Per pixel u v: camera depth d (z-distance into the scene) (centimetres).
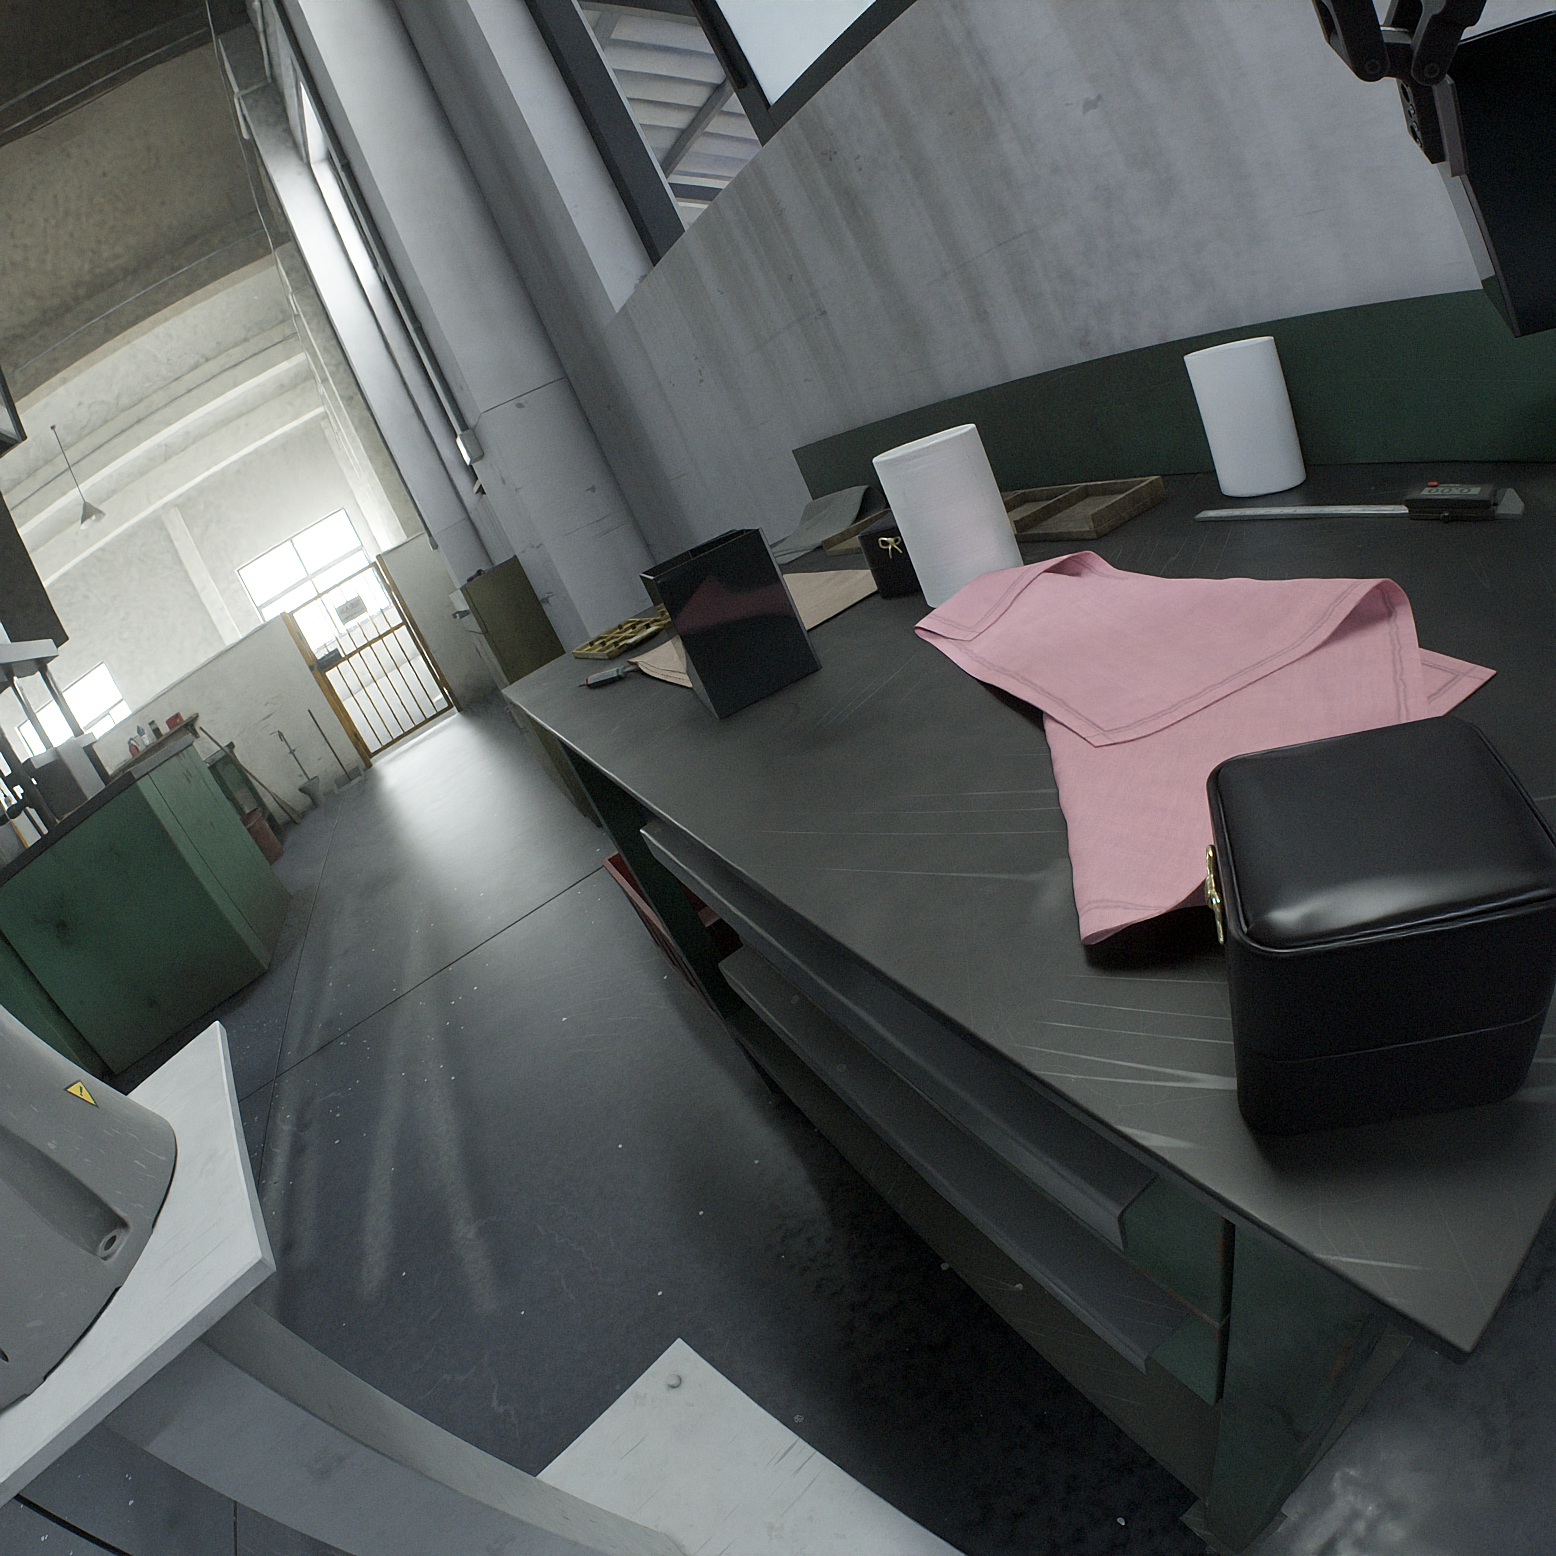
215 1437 29.1
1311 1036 11.4
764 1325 89.5
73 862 238.4
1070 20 42.0
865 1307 86.9
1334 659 26.4
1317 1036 11.4
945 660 43.9
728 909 41.4
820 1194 106.5
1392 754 12.9
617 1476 72.9
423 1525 37.4
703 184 370.4
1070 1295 27.3
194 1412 28.6
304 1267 125.0
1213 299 50.6
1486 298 30.9
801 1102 98.7
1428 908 9.9
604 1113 140.5
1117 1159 19.7
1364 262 38.2
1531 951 9.0
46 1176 24.7
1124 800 24.2
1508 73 10.7
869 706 42.5
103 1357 20.2
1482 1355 45.5
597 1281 104.9
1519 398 32.7
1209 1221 19.5
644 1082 144.5
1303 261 42.1
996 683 36.5
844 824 32.3
